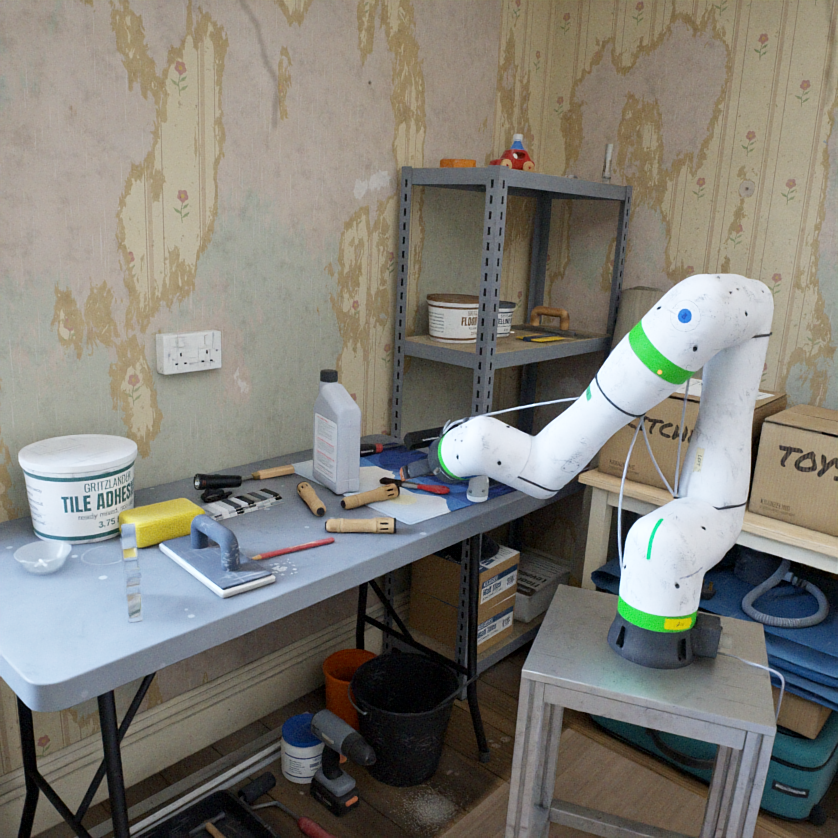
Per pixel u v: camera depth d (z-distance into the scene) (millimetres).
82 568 1295
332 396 1684
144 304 1632
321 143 1896
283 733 1884
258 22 1692
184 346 1688
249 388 1888
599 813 1644
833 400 2123
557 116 2564
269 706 2136
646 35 2313
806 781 1768
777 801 1808
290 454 1981
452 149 2261
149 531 1381
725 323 1140
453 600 2318
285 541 1450
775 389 2226
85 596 1202
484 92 2315
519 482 1405
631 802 1869
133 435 1677
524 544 2950
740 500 1364
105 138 1494
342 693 2065
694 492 1377
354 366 2144
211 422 1825
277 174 1818
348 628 2332
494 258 1923
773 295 2188
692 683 1235
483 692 2302
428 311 2331
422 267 2270
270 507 1615
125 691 1795
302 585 1281
